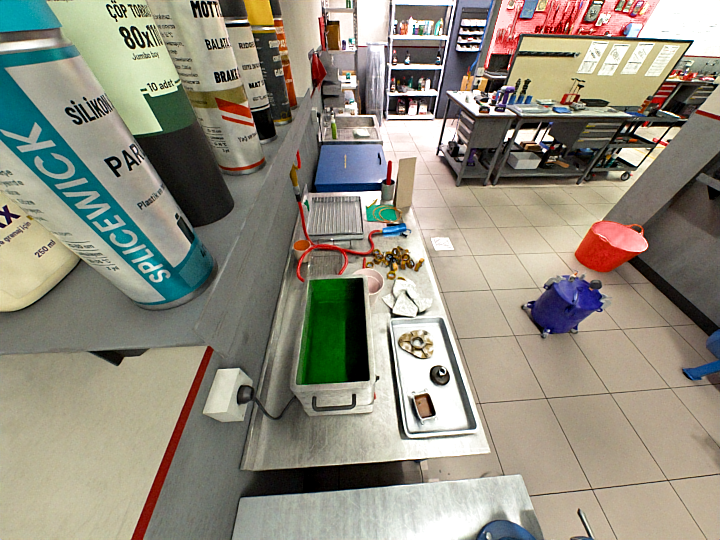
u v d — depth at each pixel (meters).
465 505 0.555
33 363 0.215
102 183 0.122
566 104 3.060
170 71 0.187
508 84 2.995
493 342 1.796
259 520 0.535
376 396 0.732
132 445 0.308
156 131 0.191
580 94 3.115
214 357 0.497
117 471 0.286
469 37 4.483
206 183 0.238
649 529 1.134
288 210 1.114
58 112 0.101
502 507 0.552
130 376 0.310
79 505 0.245
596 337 1.828
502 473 1.281
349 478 1.264
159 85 0.180
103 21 0.146
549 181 3.527
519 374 1.638
